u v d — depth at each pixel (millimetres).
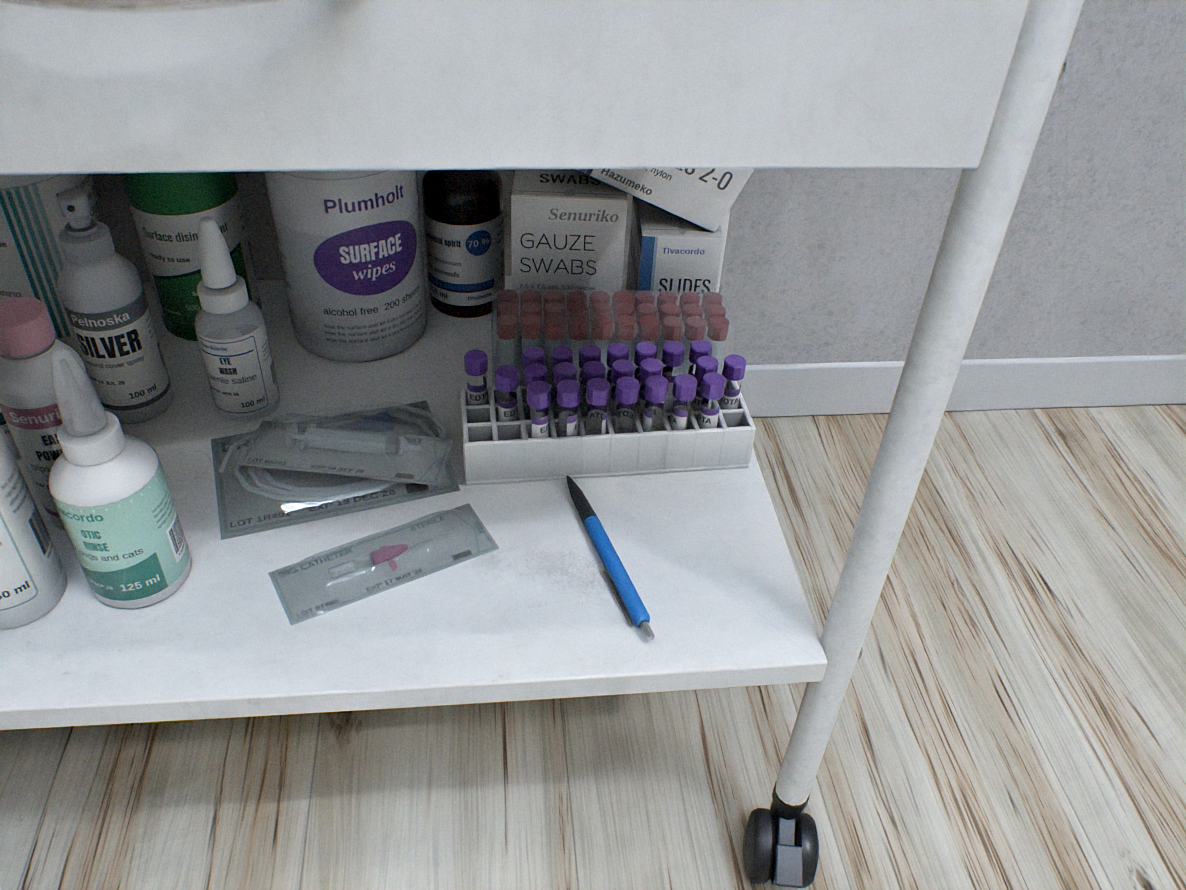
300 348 752
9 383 523
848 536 957
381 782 734
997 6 319
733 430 644
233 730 761
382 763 746
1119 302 1048
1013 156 358
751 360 1046
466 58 312
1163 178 954
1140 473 1051
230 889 666
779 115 336
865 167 352
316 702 520
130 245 884
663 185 690
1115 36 855
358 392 714
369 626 551
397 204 677
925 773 760
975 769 765
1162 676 842
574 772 748
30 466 561
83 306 610
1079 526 983
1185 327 1081
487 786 736
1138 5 838
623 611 563
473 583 579
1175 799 751
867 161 351
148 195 672
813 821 676
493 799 728
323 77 311
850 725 791
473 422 657
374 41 306
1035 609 895
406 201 685
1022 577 925
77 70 301
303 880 674
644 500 640
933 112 341
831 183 920
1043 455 1067
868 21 318
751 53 321
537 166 339
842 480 1020
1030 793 750
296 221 666
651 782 744
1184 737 795
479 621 557
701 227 721
